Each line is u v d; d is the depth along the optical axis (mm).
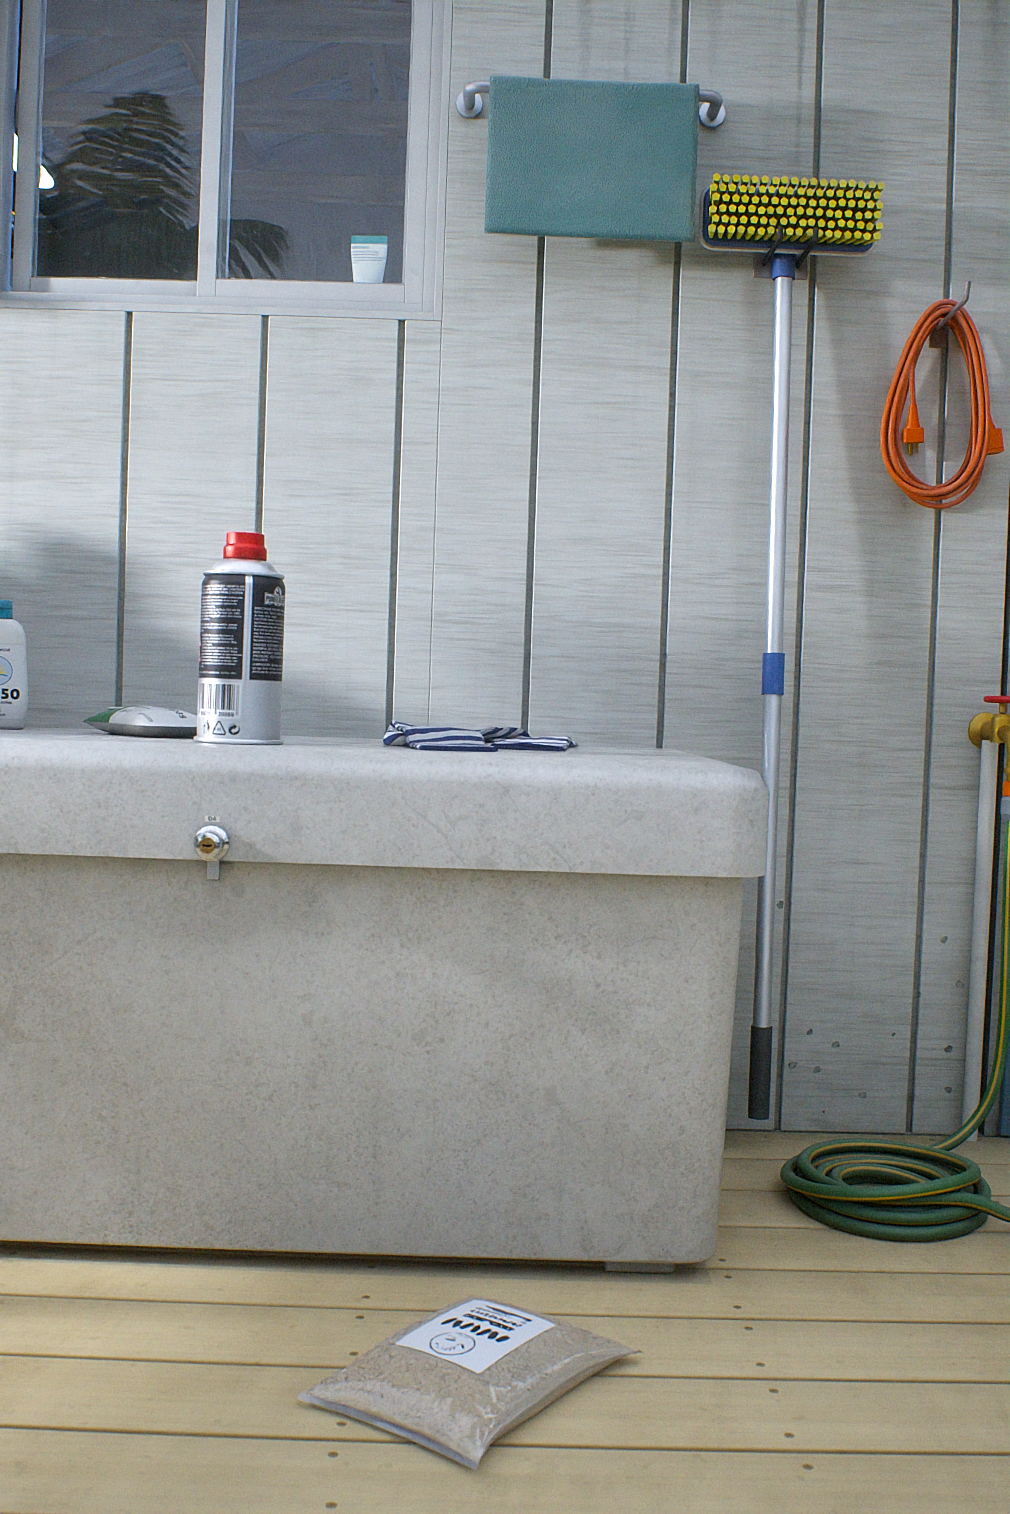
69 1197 1566
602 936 1551
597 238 2107
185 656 2128
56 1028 1553
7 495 2116
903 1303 1537
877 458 2125
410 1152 1566
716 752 2142
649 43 2095
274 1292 1515
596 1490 1148
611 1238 1574
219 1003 1553
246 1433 1219
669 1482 1163
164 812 1513
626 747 2013
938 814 2149
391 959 1551
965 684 2141
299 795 1514
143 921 1546
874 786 2146
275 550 2123
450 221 2104
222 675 1608
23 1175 1564
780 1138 2129
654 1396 1312
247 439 2115
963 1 2096
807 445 2133
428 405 2116
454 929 1549
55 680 2128
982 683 2141
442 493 2121
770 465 2076
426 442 2118
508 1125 1565
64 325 2105
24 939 1546
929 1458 1210
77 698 2130
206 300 2125
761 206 1996
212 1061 1557
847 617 2135
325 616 2128
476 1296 1467
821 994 2159
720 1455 1208
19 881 1542
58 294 2123
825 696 2140
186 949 1548
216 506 2119
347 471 2119
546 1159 1568
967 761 2146
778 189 1997
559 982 1554
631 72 2097
